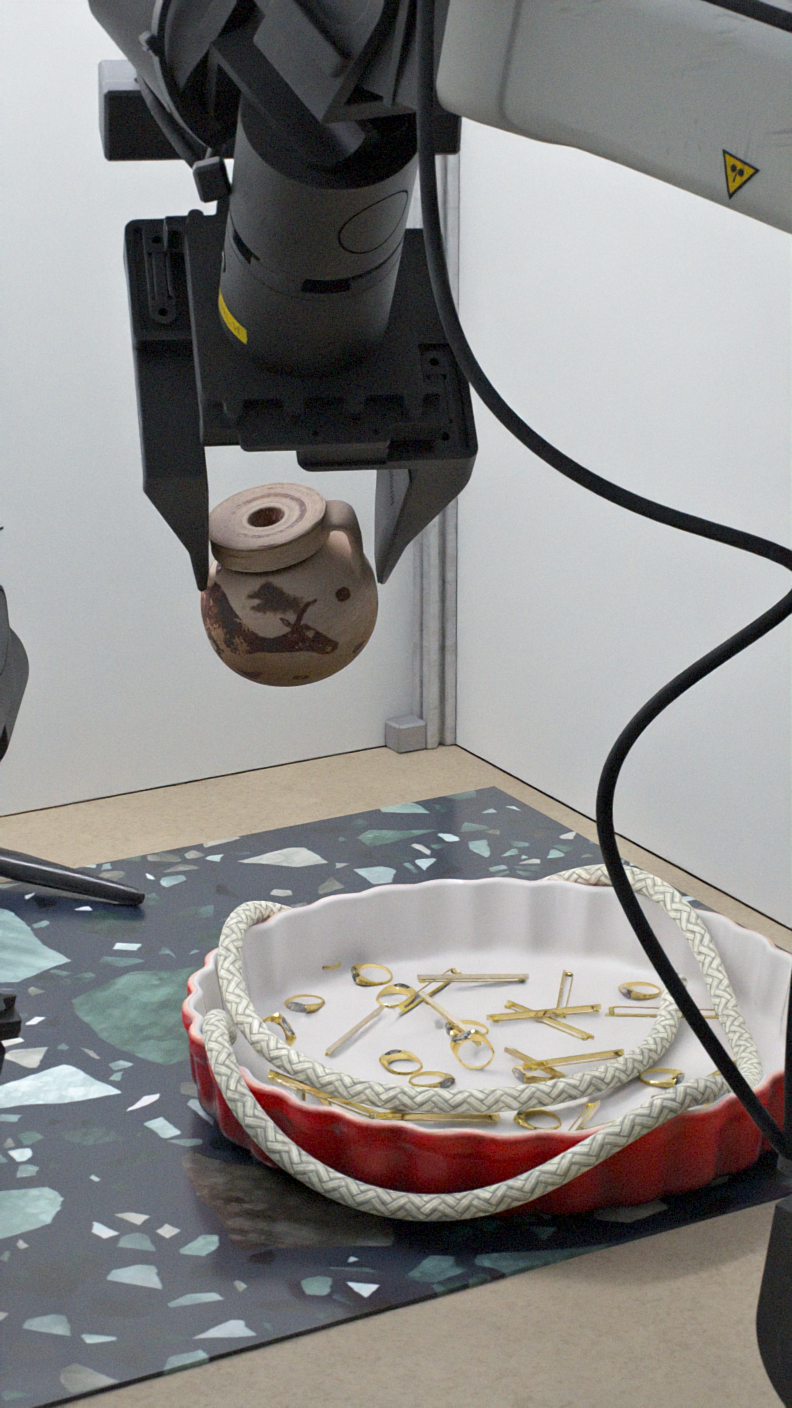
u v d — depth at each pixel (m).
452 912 1.498
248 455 1.738
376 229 0.936
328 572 1.065
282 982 1.454
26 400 1.659
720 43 0.802
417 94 0.837
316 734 1.813
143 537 1.719
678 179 0.823
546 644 1.731
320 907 1.468
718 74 0.805
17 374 1.653
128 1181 1.291
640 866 1.648
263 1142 1.256
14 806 1.725
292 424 0.999
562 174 1.640
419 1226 1.253
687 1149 1.257
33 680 1.709
